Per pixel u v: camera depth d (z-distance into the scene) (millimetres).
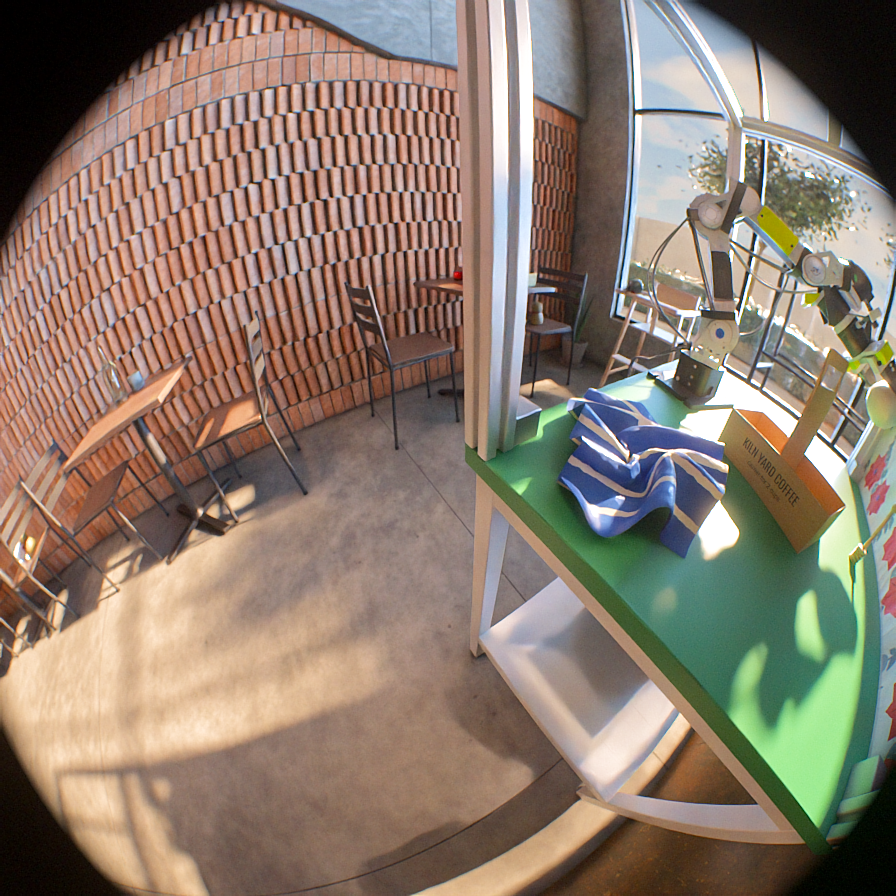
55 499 494
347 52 436
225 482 1387
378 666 808
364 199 1156
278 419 1653
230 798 415
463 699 738
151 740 439
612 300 2025
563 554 237
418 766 596
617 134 1086
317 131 736
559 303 2374
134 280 637
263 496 1341
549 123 1172
